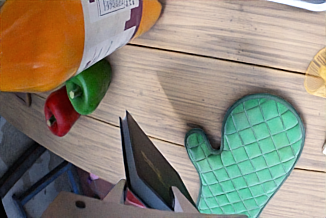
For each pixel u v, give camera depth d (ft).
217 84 1.325
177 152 1.476
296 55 1.255
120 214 0.344
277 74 1.290
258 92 1.324
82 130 1.509
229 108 1.304
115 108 1.421
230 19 1.221
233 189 1.417
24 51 0.404
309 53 1.248
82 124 1.492
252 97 1.271
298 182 1.483
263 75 1.296
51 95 1.172
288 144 1.302
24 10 0.397
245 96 1.282
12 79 0.385
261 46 1.252
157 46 1.283
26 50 0.410
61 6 0.507
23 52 0.402
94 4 0.652
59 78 0.561
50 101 1.147
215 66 1.297
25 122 1.593
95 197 5.052
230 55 1.275
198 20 1.231
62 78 0.579
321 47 1.235
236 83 1.317
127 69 1.335
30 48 0.422
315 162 1.433
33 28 0.424
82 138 1.533
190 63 1.300
